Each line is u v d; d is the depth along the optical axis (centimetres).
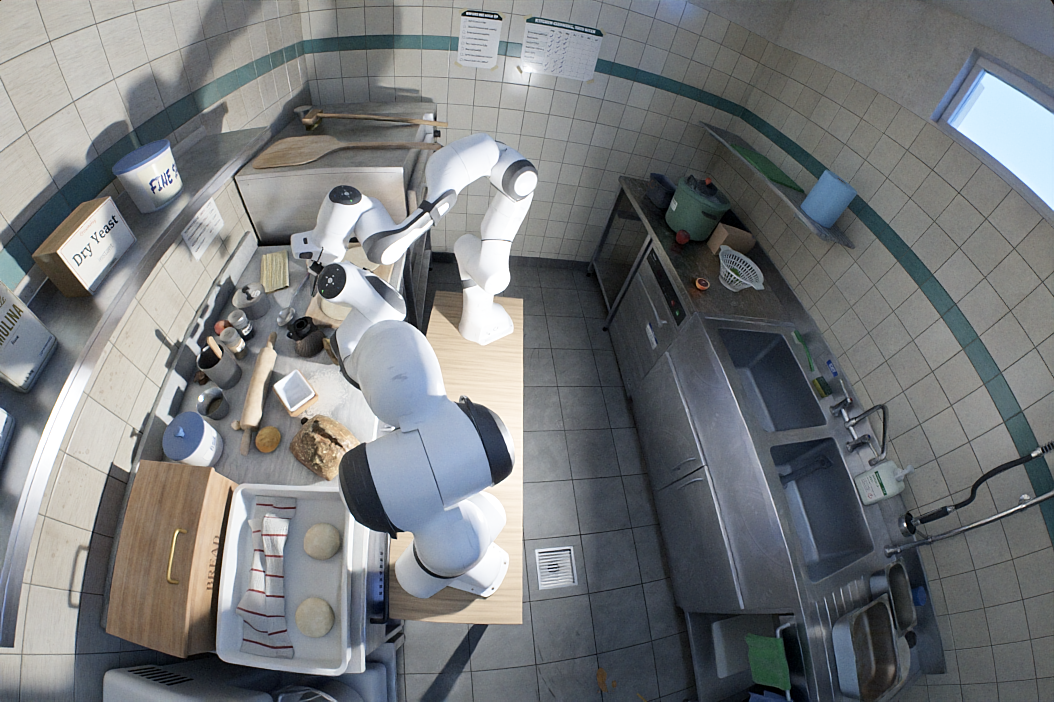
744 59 141.6
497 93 162.5
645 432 183.3
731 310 146.8
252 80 93.2
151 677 39.5
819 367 137.9
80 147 35.1
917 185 81.3
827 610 77.4
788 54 124.3
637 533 172.1
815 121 122.1
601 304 264.7
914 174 81.3
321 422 80.5
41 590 26.2
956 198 66.8
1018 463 39.1
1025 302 48.1
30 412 25.4
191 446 66.2
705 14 123.0
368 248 70.3
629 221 245.0
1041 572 33.4
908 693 63.5
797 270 150.3
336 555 70.4
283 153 106.8
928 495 82.0
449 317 138.3
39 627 22.5
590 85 161.3
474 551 38.7
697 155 199.0
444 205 74.9
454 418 39.1
